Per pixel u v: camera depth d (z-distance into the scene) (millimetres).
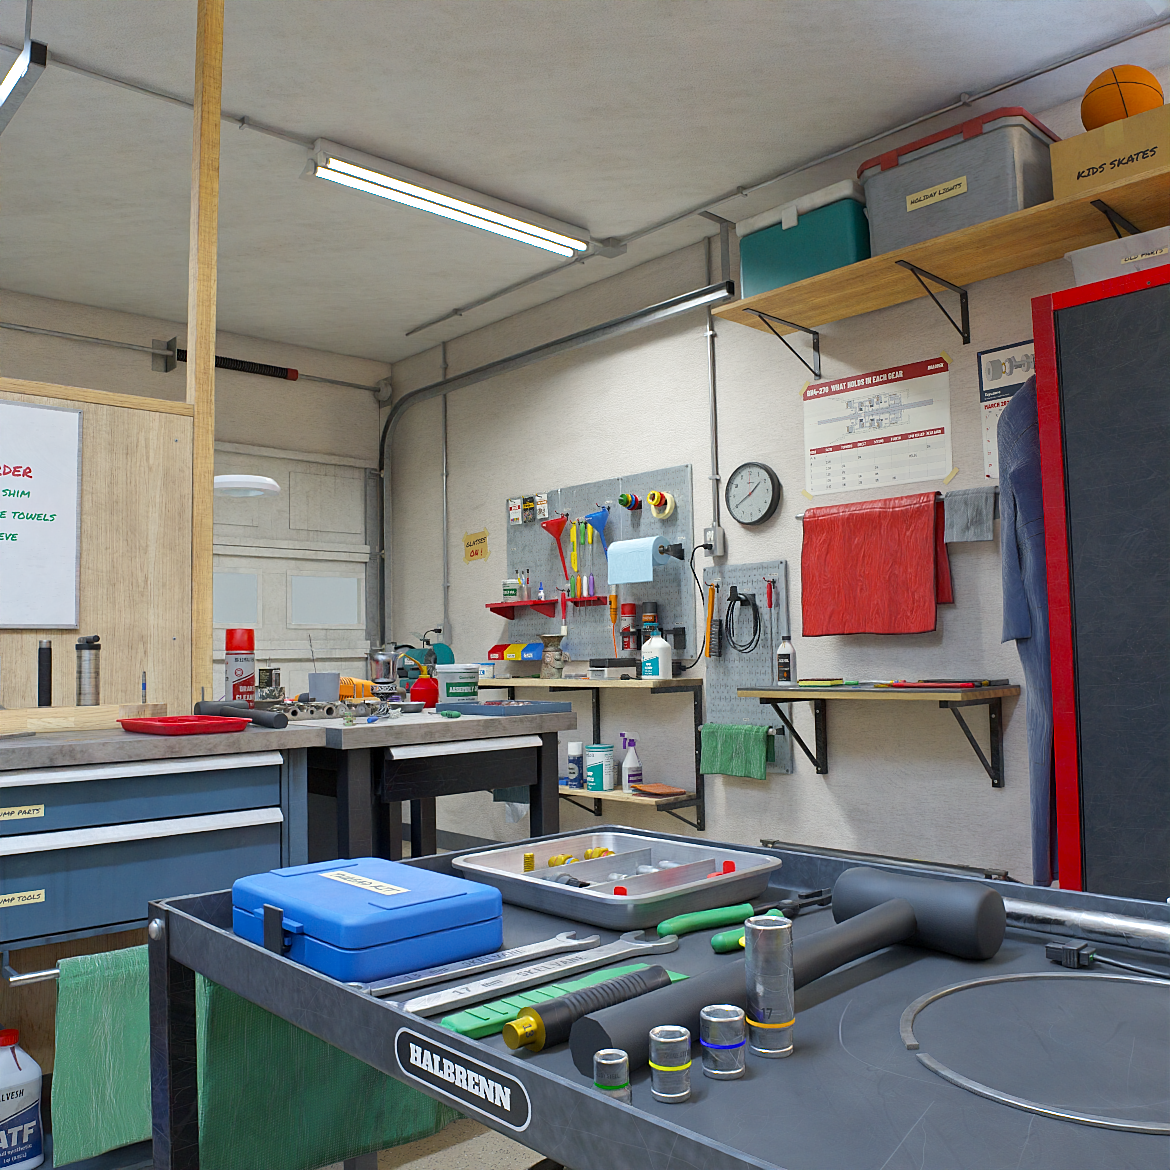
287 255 4395
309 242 4264
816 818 3843
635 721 4543
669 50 2937
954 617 3468
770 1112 431
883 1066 475
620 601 4607
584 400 4849
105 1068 1564
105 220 3970
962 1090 445
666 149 3537
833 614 3707
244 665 2329
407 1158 2085
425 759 2068
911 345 3615
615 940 704
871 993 579
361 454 5919
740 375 4174
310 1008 543
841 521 3678
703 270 4334
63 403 2177
